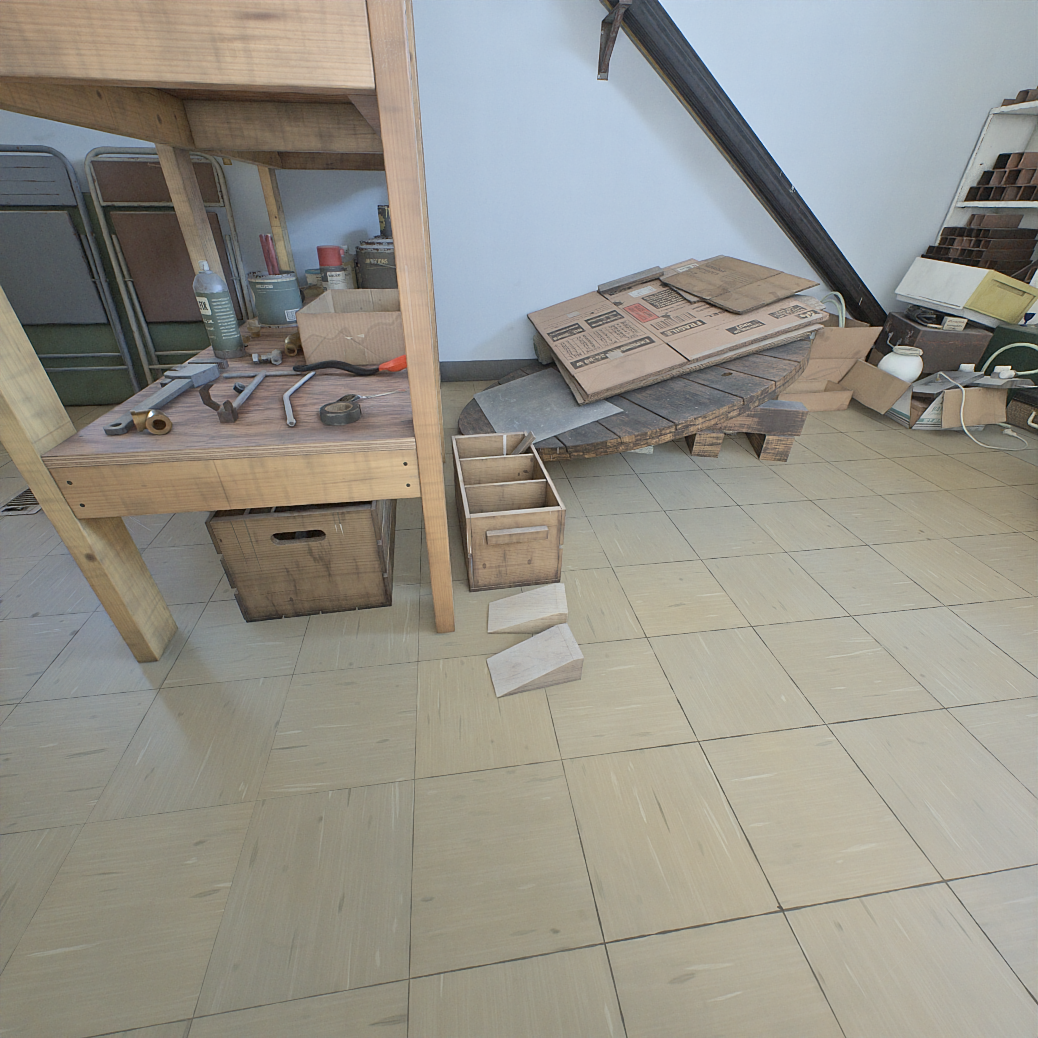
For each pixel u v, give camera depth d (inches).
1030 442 71.15
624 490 58.44
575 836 26.42
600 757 30.20
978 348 76.19
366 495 31.16
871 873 25.04
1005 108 78.67
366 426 30.89
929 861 25.52
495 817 27.21
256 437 29.34
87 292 72.94
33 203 68.01
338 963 21.95
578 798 28.11
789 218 81.22
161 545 48.51
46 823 26.80
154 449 27.83
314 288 75.75
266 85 20.25
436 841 26.17
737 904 23.90
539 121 73.95
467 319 87.91
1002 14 74.77
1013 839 26.43
